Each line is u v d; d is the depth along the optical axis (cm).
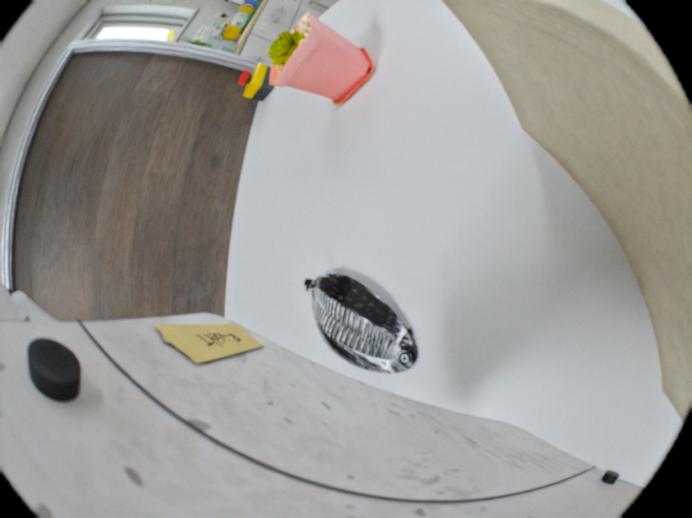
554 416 6.8
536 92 5.1
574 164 6.4
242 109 54.0
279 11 76.5
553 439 6.2
